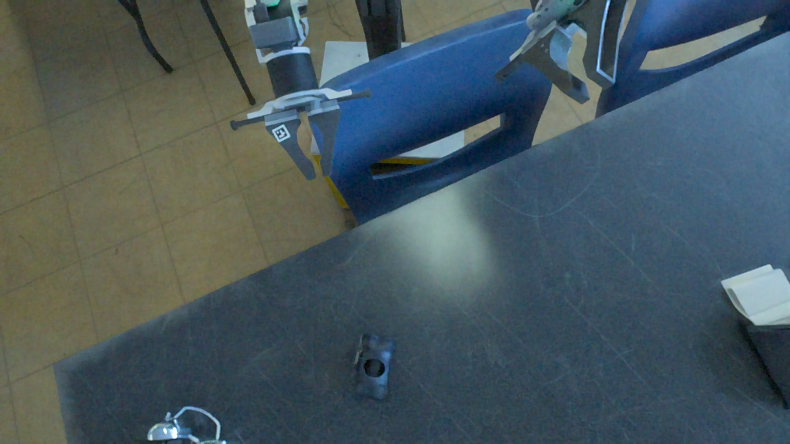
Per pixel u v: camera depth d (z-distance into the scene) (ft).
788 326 1.720
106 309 4.642
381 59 2.221
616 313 2.016
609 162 2.237
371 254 2.170
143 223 4.910
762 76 2.328
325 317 2.092
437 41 2.234
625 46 2.653
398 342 2.037
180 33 5.675
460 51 2.274
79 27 5.808
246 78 5.404
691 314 1.994
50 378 4.463
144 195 5.013
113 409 2.027
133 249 4.825
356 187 2.799
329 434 1.938
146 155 5.167
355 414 1.956
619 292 2.043
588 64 1.167
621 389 1.920
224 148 5.131
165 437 1.833
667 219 2.131
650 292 2.034
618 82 2.908
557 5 1.309
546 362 1.972
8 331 4.636
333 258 2.176
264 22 1.411
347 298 2.113
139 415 2.012
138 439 1.981
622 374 1.937
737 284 1.988
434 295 2.091
